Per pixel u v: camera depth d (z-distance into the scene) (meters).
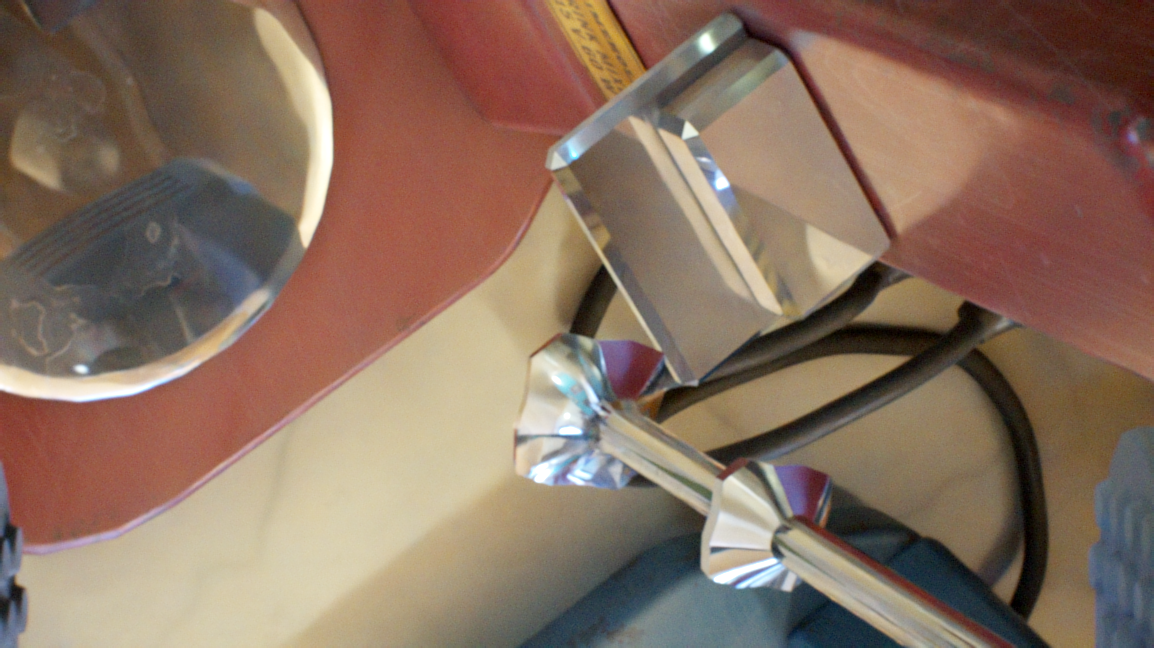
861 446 0.778
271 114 0.652
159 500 0.668
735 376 0.748
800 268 0.502
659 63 0.497
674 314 0.506
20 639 0.691
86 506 0.661
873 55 0.464
